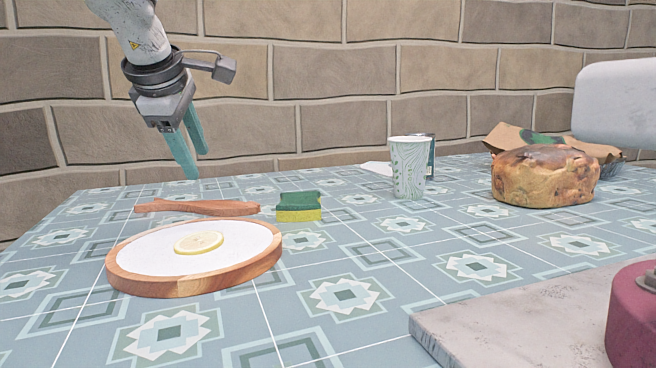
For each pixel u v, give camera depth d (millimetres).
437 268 422
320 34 1026
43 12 811
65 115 859
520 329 281
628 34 1430
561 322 288
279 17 981
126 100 895
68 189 887
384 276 407
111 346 303
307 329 318
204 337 311
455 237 512
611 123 176
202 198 748
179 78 451
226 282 387
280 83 1013
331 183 847
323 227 564
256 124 1011
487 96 1256
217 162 994
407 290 377
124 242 472
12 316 349
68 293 389
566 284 344
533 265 424
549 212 606
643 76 162
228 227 522
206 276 376
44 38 820
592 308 306
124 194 797
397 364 274
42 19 813
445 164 1037
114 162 910
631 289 245
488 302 318
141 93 445
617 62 176
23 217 867
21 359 290
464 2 1161
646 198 669
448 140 1234
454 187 782
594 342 264
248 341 304
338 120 1089
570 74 1366
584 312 300
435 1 1127
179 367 277
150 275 382
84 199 764
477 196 710
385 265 433
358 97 1098
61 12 822
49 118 849
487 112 1268
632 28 1432
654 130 160
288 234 539
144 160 932
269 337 309
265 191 791
